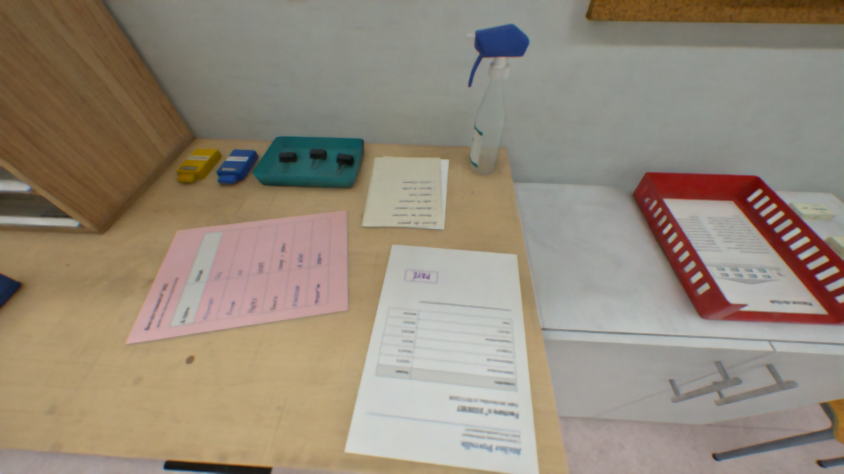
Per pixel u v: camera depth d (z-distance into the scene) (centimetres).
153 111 59.6
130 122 55.3
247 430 33.5
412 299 43.5
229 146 68.1
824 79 54.3
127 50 54.3
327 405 35.0
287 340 39.9
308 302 43.2
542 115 62.5
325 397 35.6
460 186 59.3
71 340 39.9
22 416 34.4
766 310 52.8
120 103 53.5
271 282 45.3
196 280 45.5
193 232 51.6
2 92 39.1
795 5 44.8
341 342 39.7
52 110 44.2
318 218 53.6
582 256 61.0
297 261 47.7
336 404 35.1
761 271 57.9
